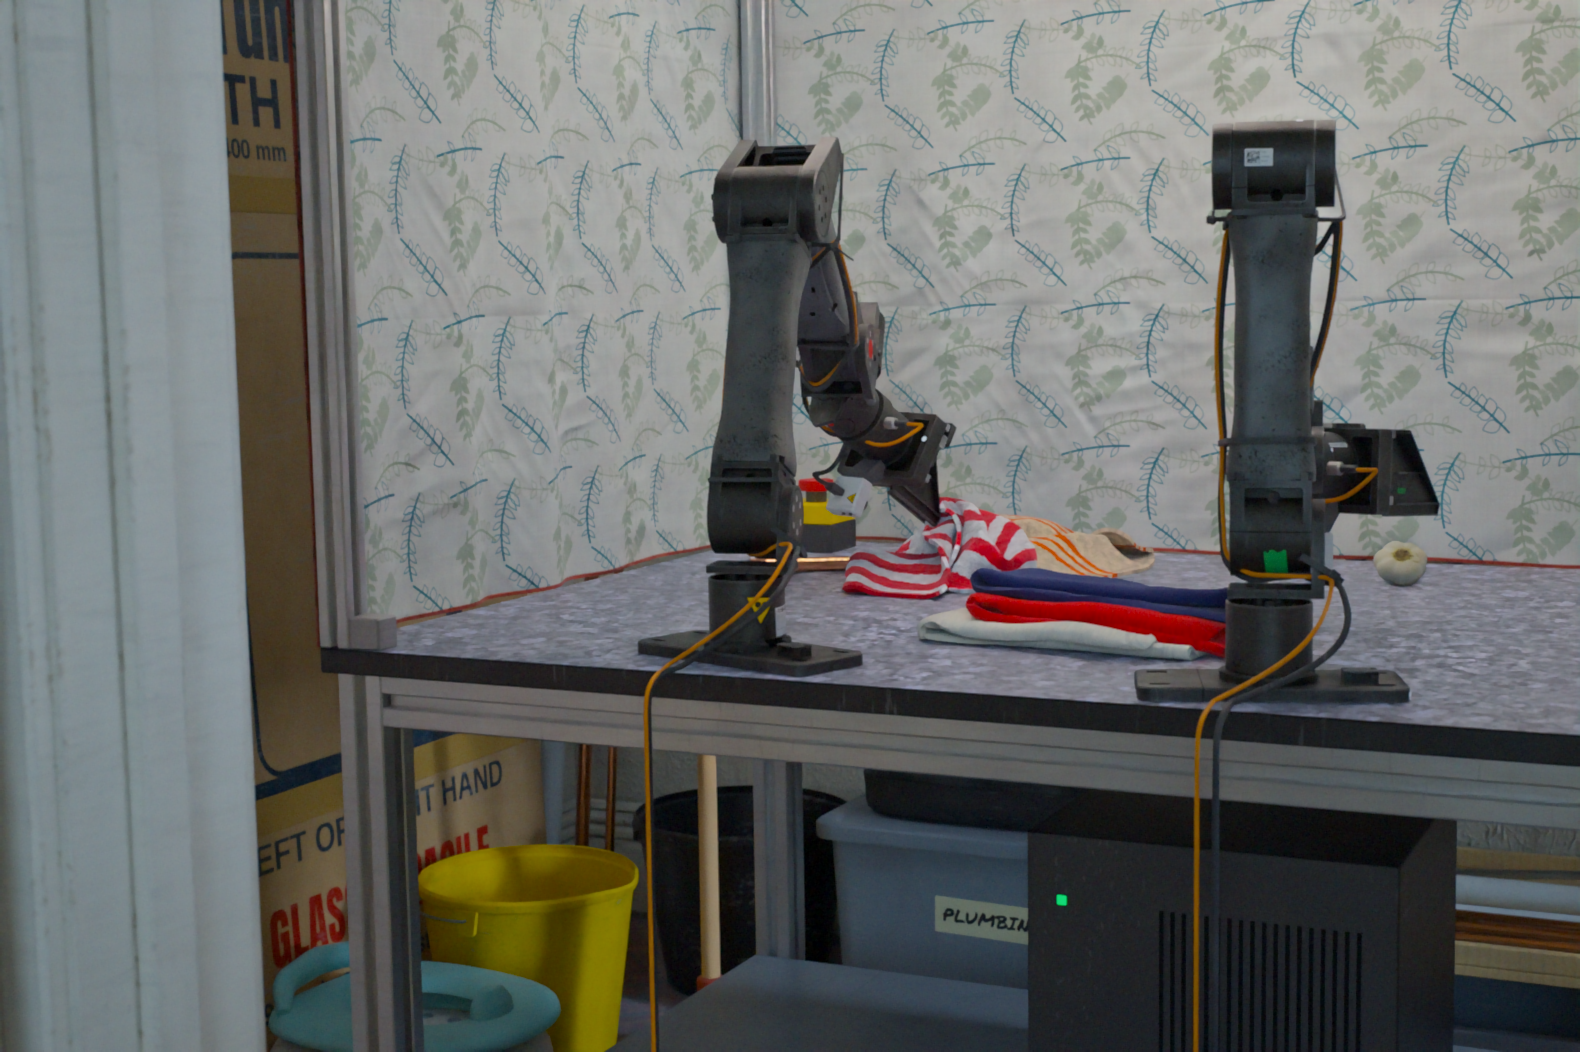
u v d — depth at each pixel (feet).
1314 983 6.002
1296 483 4.979
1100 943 6.261
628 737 5.584
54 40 3.271
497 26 6.720
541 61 6.918
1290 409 4.998
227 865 3.691
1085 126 7.704
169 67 3.500
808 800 10.851
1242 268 5.030
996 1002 7.792
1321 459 5.470
